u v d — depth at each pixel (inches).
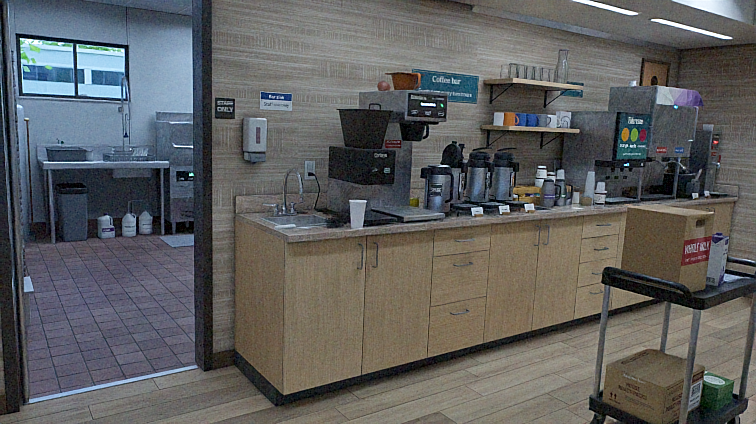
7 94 100.71
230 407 111.54
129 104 260.67
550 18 169.80
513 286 143.06
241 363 127.12
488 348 146.55
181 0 251.73
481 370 133.33
